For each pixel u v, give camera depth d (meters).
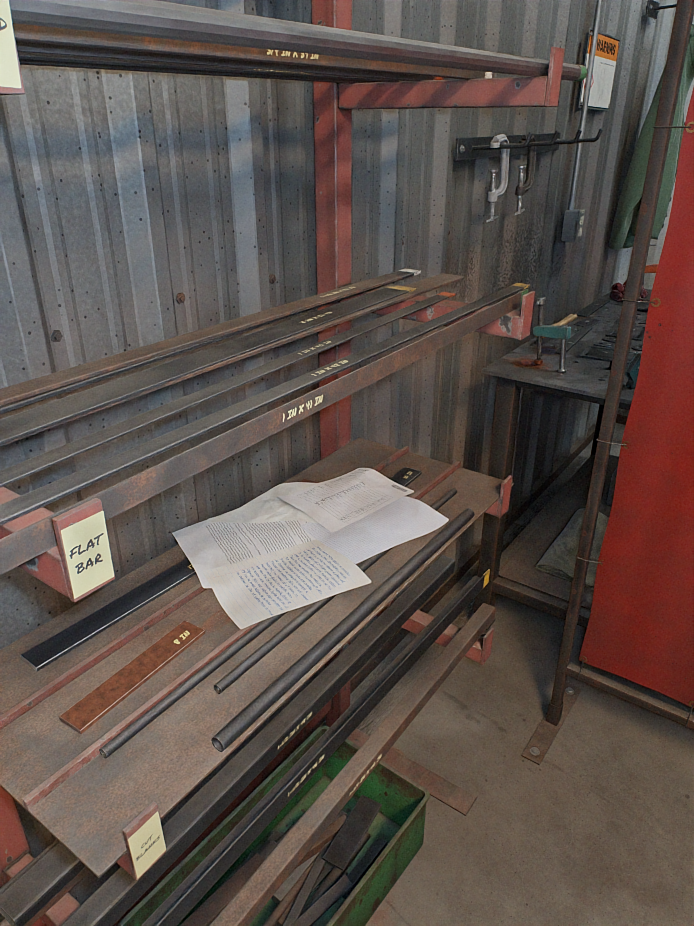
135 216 1.006
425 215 1.688
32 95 0.854
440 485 1.304
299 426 1.493
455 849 1.562
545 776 1.733
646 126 2.608
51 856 0.977
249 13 1.058
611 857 1.544
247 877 1.363
